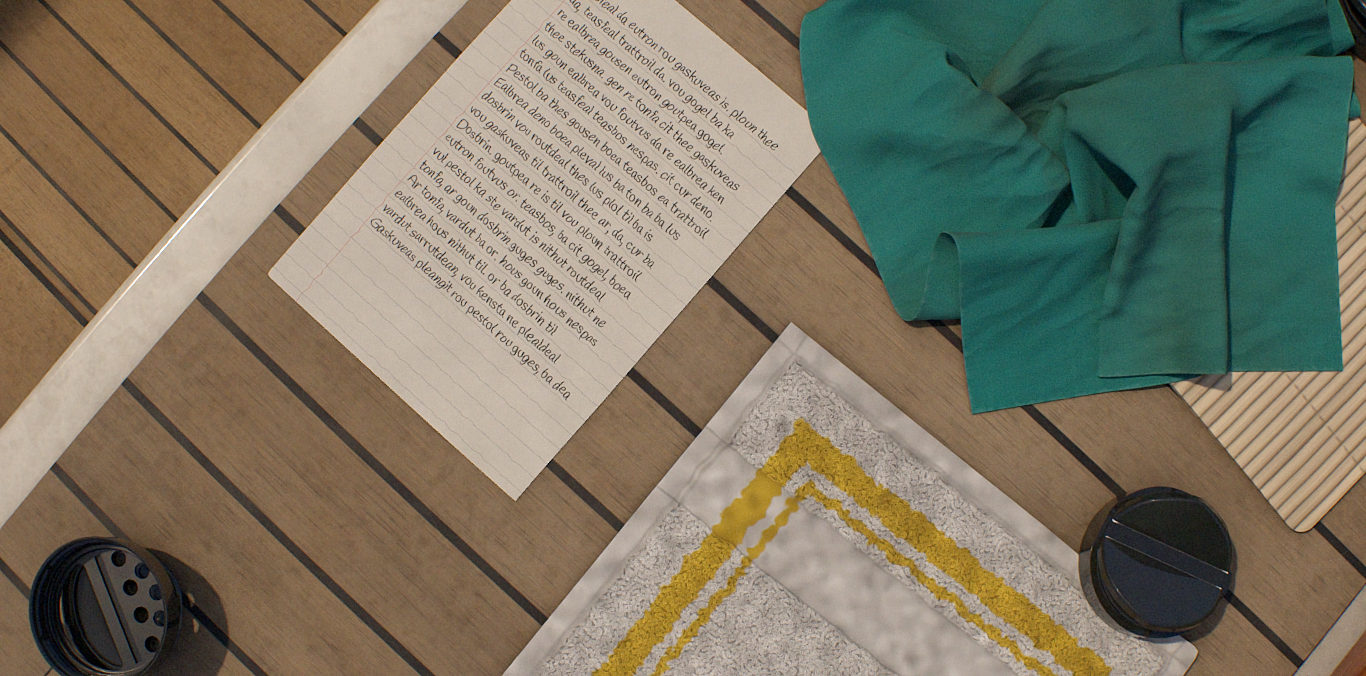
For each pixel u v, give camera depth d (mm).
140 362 706
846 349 707
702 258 709
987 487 698
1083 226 688
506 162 713
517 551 699
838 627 693
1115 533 675
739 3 720
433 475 702
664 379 706
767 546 696
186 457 703
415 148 713
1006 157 689
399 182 712
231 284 709
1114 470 702
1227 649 696
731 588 694
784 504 697
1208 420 700
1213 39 711
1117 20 690
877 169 710
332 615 697
